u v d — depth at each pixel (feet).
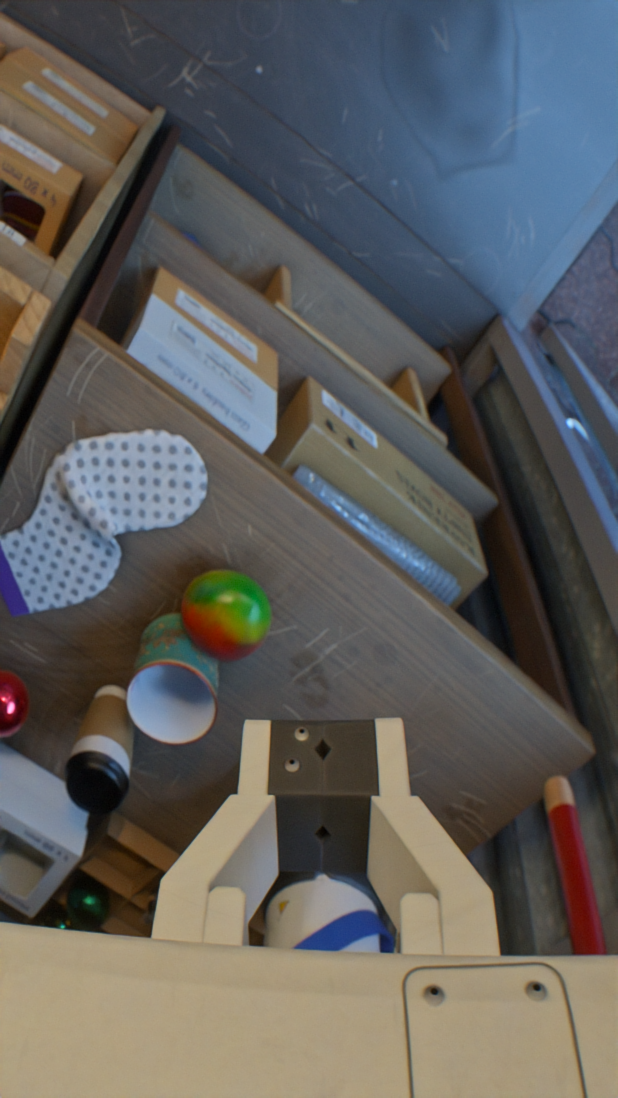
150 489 2.214
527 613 2.713
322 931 2.081
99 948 0.346
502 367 3.854
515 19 3.256
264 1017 0.297
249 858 0.406
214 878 0.383
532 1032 0.253
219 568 2.294
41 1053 0.316
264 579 2.263
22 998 0.337
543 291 3.914
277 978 0.308
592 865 2.300
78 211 3.217
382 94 3.705
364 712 2.399
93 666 2.658
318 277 4.076
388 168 3.897
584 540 2.739
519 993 0.265
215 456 2.107
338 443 2.908
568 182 3.565
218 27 3.805
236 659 2.213
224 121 4.067
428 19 3.421
